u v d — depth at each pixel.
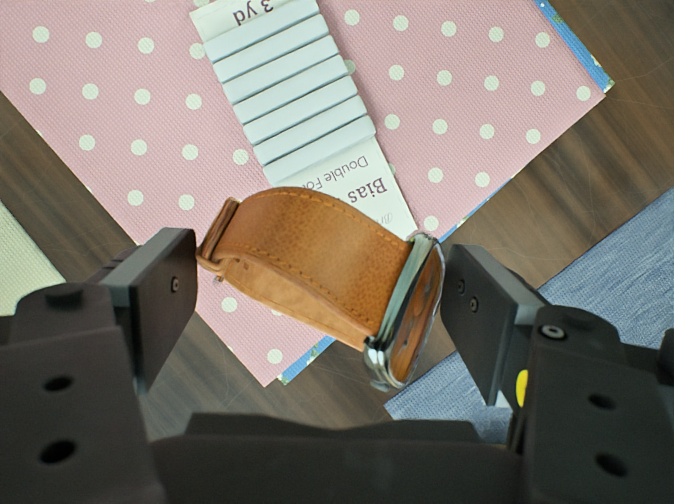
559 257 0.200
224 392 0.192
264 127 0.180
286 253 0.082
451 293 0.110
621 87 0.198
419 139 0.192
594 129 0.198
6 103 0.182
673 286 0.203
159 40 0.183
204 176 0.187
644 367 0.069
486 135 0.194
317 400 0.195
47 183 0.184
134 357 0.078
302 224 0.084
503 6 0.192
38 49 0.181
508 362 0.081
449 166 0.193
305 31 0.179
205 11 0.182
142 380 0.080
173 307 0.094
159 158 0.185
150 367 0.082
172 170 0.186
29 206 0.184
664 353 0.068
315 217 0.085
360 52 0.189
